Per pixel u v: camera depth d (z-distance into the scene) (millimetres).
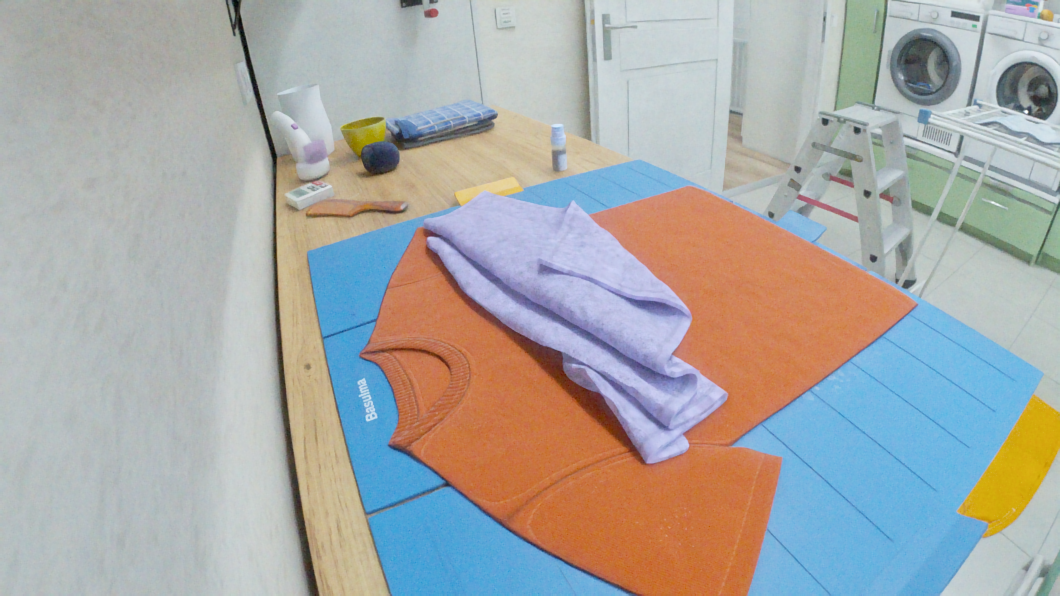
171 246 260
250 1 940
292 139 888
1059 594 153
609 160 830
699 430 326
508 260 483
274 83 1061
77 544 95
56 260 129
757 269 488
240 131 690
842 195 2734
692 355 391
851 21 2471
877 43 2375
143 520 134
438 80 1246
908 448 283
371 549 279
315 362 441
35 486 87
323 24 1045
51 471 96
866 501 258
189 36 427
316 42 1059
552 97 1974
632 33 1845
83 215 156
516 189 733
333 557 274
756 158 3356
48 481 93
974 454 263
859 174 1544
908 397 321
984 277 1858
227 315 349
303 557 304
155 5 308
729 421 329
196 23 476
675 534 262
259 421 339
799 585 224
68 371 121
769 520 263
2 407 85
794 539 248
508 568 260
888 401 322
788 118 3101
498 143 974
